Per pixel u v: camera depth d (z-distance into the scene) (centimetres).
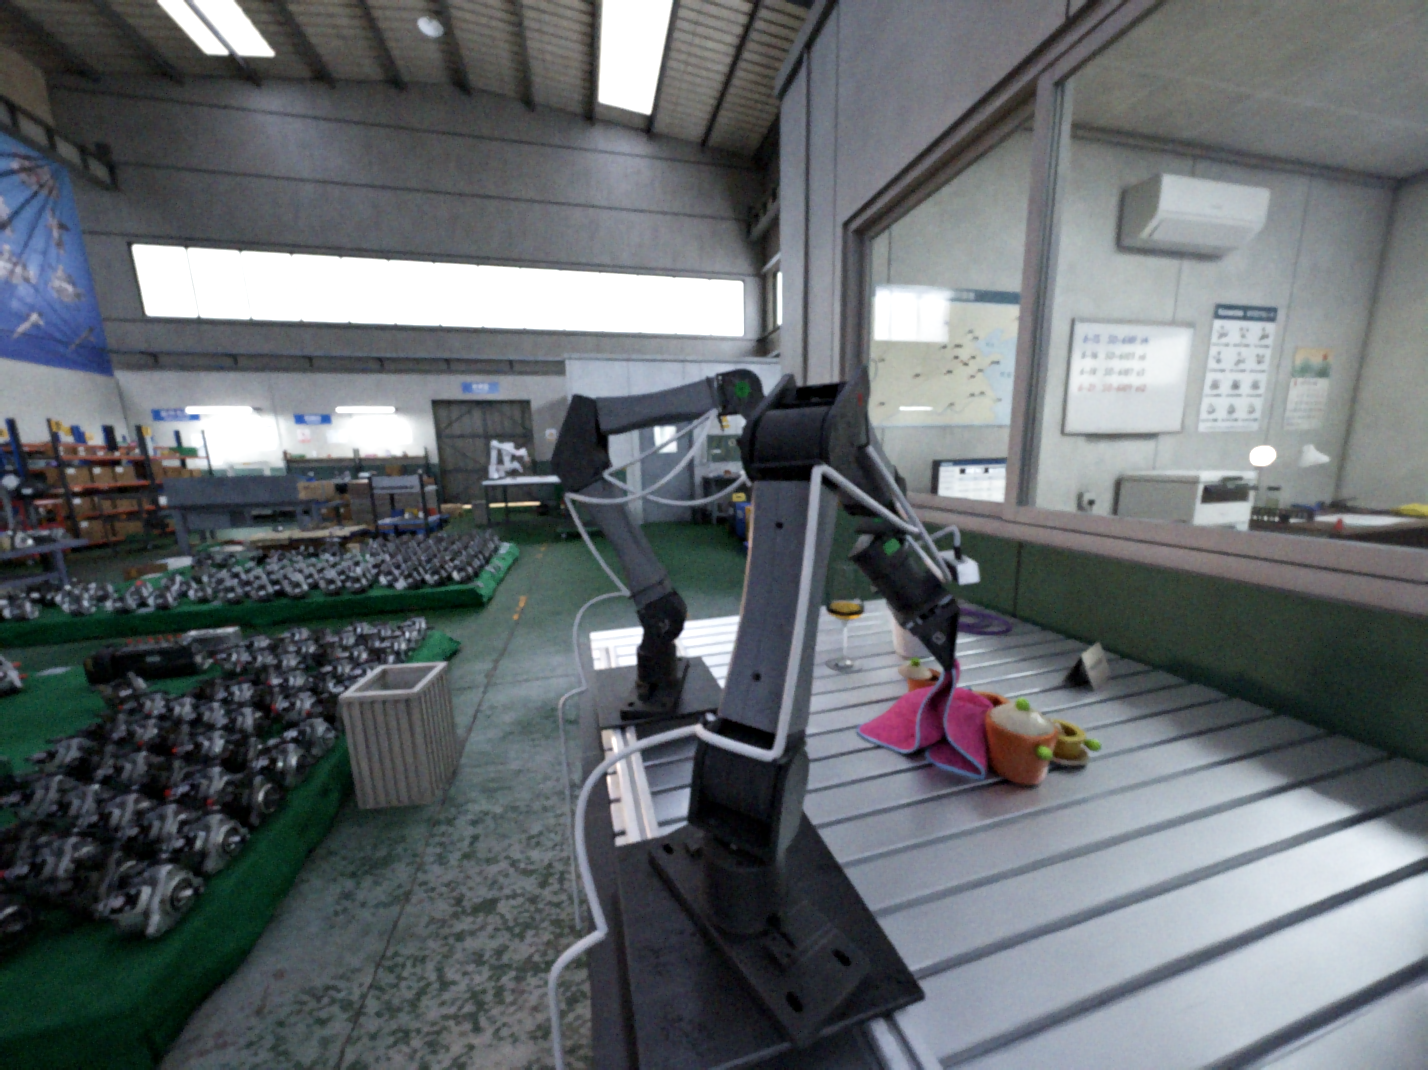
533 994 113.7
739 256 1368.2
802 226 217.6
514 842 159.0
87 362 1027.7
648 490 60.3
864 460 49.3
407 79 1119.7
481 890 141.6
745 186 1341.6
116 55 974.4
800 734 38.6
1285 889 43.6
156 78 1025.4
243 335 1131.0
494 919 132.5
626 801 52.5
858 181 176.3
